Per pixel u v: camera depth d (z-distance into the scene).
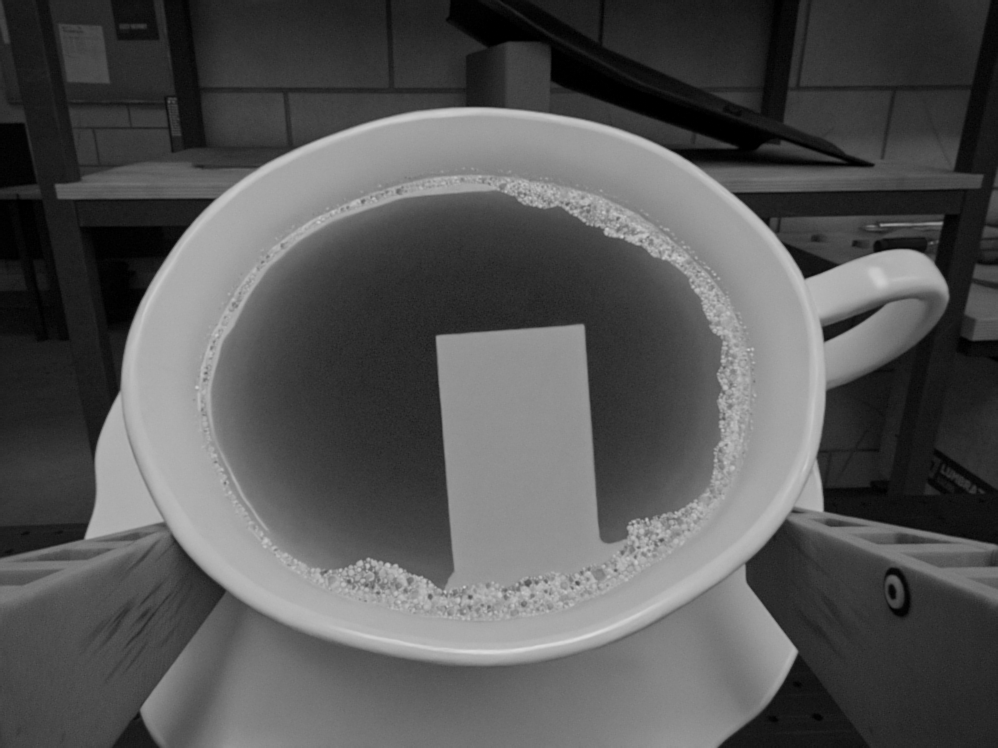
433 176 0.155
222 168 1.060
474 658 0.094
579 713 0.137
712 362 0.131
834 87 1.580
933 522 0.633
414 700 0.141
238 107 1.495
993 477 1.342
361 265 0.143
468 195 0.153
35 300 3.950
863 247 1.483
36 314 3.974
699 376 0.129
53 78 0.866
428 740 0.135
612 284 0.140
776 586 0.110
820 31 1.535
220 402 0.127
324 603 0.100
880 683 0.081
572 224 0.149
